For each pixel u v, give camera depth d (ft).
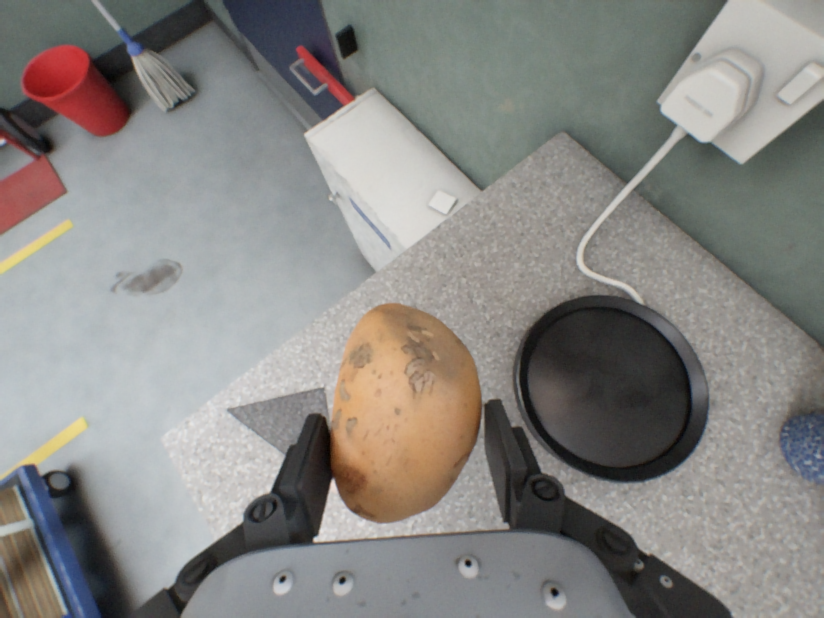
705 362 1.195
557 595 0.239
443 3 1.574
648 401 1.124
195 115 5.501
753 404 1.151
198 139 5.368
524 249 1.348
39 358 4.552
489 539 0.281
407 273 1.351
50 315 4.710
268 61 4.811
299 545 0.293
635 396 1.130
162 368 4.413
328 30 2.691
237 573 0.274
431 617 0.235
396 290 1.335
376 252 3.449
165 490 4.016
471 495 1.129
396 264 1.364
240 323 4.512
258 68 5.640
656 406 1.119
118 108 5.362
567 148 1.459
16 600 3.022
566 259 1.327
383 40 2.162
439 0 1.582
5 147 5.563
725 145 0.930
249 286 4.646
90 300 4.734
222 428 1.235
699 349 1.208
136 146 5.405
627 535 0.337
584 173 1.422
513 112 1.659
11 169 5.434
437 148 2.478
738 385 1.169
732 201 1.125
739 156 0.920
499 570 0.259
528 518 0.342
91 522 3.971
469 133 2.060
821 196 0.936
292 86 4.636
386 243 2.702
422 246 1.378
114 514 3.980
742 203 1.105
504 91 1.619
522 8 1.281
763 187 1.030
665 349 1.165
